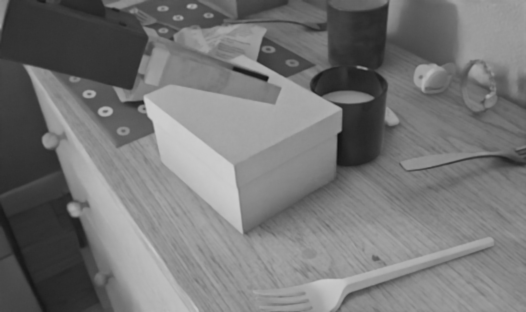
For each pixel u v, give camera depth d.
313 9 0.924
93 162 0.617
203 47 0.799
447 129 0.627
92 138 0.654
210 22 0.905
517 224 0.501
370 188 0.554
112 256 0.933
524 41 0.637
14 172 1.840
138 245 0.651
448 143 0.606
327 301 0.439
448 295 0.443
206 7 0.958
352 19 0.689
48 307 1.567
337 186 0.559
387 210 0.527
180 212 0.542
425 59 0.787
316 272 0.471
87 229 1.133
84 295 1.597
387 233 0.503
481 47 0.694
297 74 0.749
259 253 0.493
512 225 0.500
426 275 0.461
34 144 1.834
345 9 0.686
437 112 0.656
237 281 0.468
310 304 0.438
